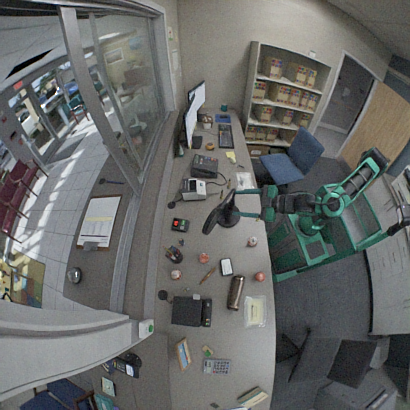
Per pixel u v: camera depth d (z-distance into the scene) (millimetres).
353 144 1888
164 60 801
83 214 692
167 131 1039
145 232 646
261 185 2085
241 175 1200
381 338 637
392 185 983
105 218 675
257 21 754
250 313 715
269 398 393
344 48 635
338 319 1122
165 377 477
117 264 566
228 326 684
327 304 1248
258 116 1706
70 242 1642
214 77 1459
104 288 513
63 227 1754
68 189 2132
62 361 102
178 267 853
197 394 451
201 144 1388
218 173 1211
